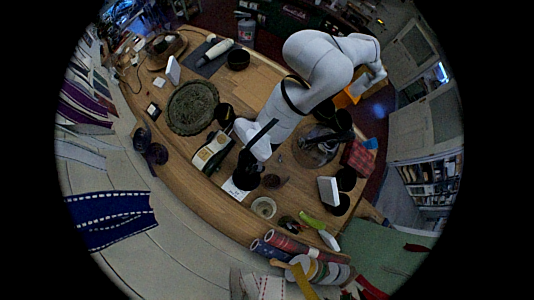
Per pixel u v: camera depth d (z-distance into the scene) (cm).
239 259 21.9
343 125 66.2
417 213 150.2
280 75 70.6
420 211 143.7
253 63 70.9
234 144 60.5
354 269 19.5
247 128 24.9
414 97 190.3
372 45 19.6
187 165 31.9
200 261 14.8
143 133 30.4
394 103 197.5
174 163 31.6
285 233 29.4
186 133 59.1
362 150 59.1
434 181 66.9
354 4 138.1
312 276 16.7
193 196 30.5
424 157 79.6
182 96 63.6
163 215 19.3
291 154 62.7
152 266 6.9
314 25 132.9
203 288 8.8
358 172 57.7
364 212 65.2
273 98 21.7
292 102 19.4
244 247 28.6
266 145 24.5
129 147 26.9
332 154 49.1
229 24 191.8
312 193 59.9
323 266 19.5
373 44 19.8
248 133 24.4
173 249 13.2
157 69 63.0
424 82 134.4
